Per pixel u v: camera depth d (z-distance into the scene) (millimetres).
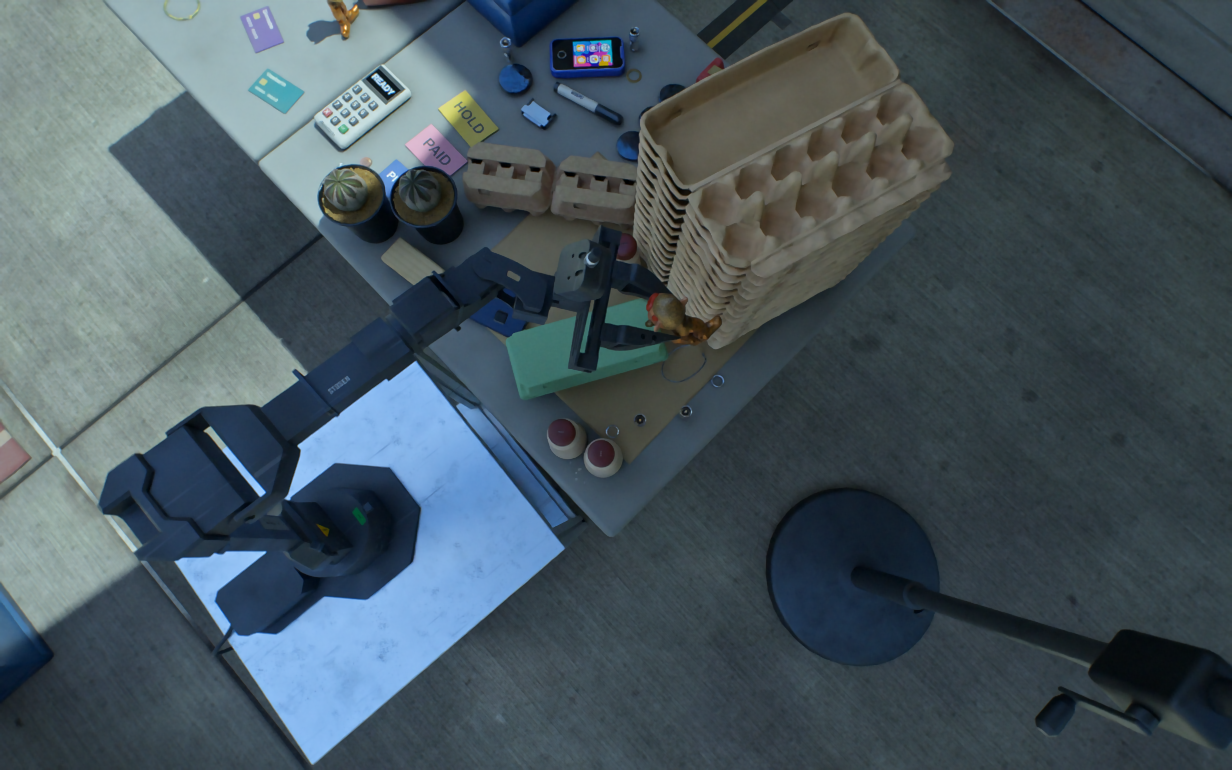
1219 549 1576
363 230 875
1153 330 1695
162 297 1676
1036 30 1889
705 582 1542
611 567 1547
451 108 974
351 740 1458
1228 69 1747
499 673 1492
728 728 1474
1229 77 1759
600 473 808
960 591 1546
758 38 1870
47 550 1537
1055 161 1798
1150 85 1855
